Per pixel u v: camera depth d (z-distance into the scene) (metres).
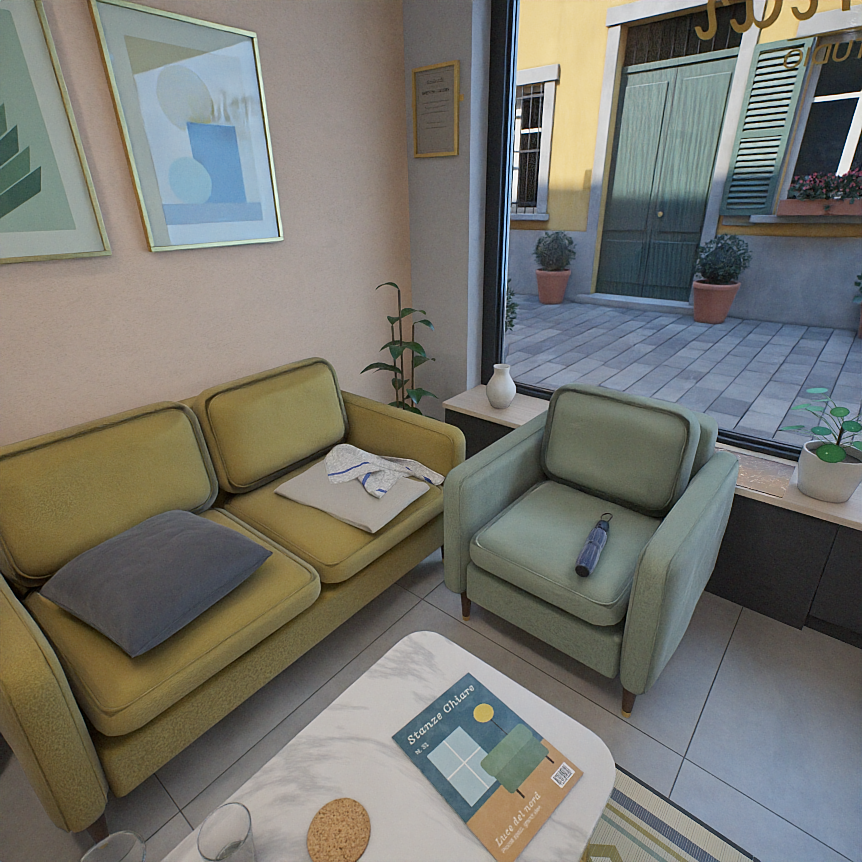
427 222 2.419
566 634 1.469
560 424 1.739
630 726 1.461
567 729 1.006
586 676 1.607
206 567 1.249
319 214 2.090
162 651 1.192
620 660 1.393
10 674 0.948
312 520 1.633
